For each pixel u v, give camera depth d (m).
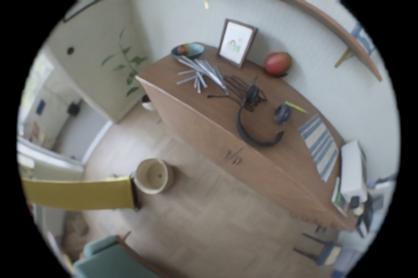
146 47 0.794
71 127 1.093
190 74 0.387
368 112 0.145
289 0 0.082
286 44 0.287
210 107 0.335
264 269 0.631
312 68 0.286
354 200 0.141
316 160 0.290
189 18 0.392
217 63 0.423
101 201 0.463
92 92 0.643
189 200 0.926
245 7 0.233
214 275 0.627
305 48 0.242
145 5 0.333
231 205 0.924
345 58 0.129
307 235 0.683
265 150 0.296
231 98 0.352
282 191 0.418
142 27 0.557
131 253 0.482
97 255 0.223
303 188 0.260
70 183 0.274
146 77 0.381
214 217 0.880
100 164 0.959
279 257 0.681
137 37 0.666
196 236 0.805
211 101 0.343
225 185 0.987
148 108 1.119
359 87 0.141
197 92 0.354
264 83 0.396
